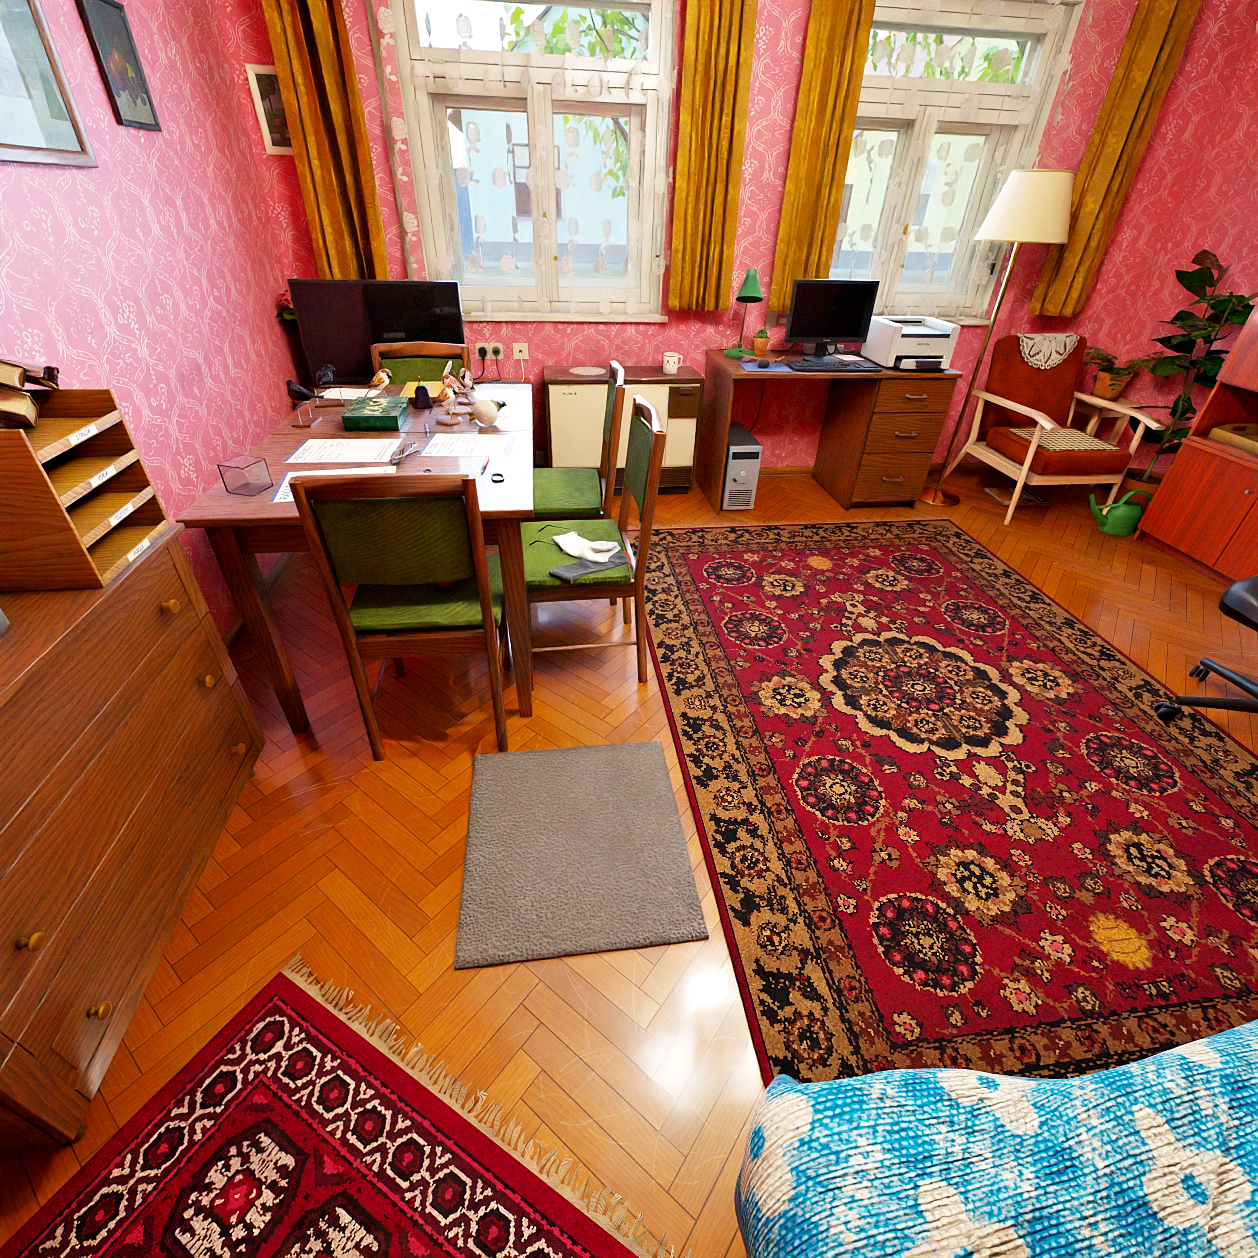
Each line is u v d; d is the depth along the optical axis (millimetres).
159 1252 983
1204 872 1610
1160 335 3504
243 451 2484
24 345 1451
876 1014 1303
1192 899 1545
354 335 2857
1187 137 3172
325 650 2296
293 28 2401
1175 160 3225
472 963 1368
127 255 1837
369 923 1445
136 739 1242
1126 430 3738
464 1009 1298
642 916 1469
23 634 1044
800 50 2773
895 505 3552
